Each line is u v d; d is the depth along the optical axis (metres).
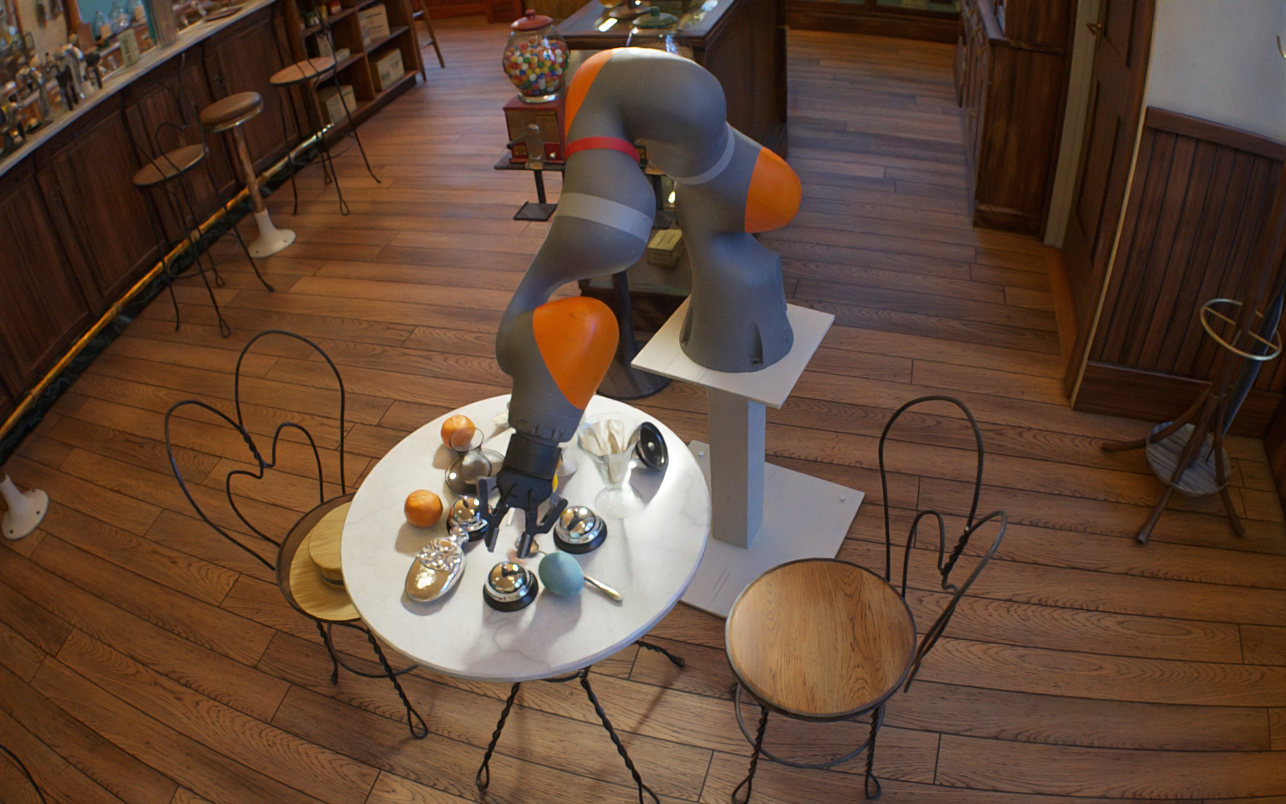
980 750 1.679
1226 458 2.055
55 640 2.010
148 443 2.679
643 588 1.207
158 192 3.351
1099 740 1.642
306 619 2.084
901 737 1.733
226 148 3.775
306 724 1.839
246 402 2.808
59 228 2.798
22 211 2.576
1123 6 2.186
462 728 1.831
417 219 3.725
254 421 2.723
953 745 1.700
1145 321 2.189
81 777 1.664
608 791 1.697
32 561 2.256
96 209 3.001
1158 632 1.831
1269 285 1.950
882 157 3.884
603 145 1.121
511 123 2.174
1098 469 2.275
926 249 3.225
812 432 2.492
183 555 2.269
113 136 2.996
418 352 2.939
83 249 2.979
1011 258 3.152
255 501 2.429
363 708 1.876
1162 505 2.028
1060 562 2.044
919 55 5.120
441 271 3.347
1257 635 1.756
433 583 1.206
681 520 1.300
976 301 2.941
